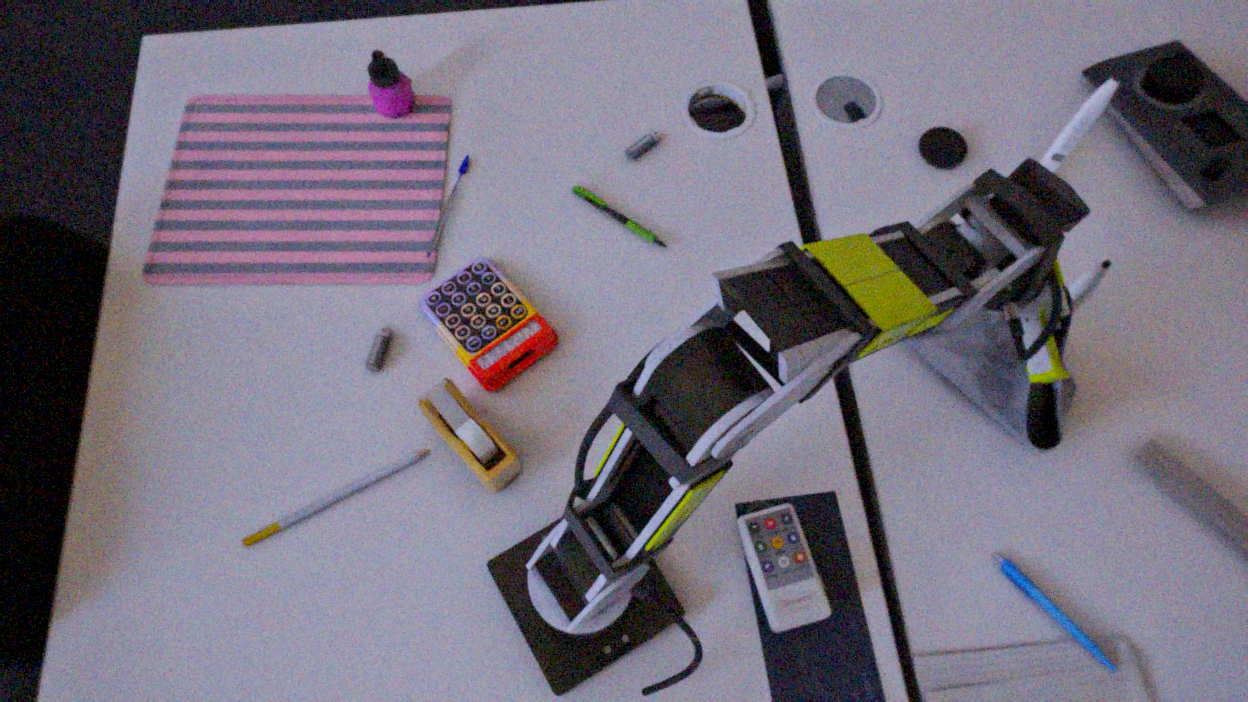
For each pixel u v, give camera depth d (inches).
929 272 21.85
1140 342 36.29
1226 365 35.88
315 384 34.88
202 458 33.55
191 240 37.52
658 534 22.28
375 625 31.01
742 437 18.52
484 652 30.65
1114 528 33.00
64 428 35.61
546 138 40.11
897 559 32.44
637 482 24.66
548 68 41.86
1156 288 37.38
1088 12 44.05
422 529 32.46
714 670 30.46
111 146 74.80
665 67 41.94
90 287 37.29
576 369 35.24
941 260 22.35
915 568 32.31
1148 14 44.01
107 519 32.53
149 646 30.66
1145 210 39.06
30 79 77.79
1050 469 33.95
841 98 41.57
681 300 36.61
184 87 41.18
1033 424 32.50
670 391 18.05
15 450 33.40
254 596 31.40
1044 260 23.57
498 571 31.20
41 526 33.37
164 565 31.84
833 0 44.28
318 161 39.32
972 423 34.73
